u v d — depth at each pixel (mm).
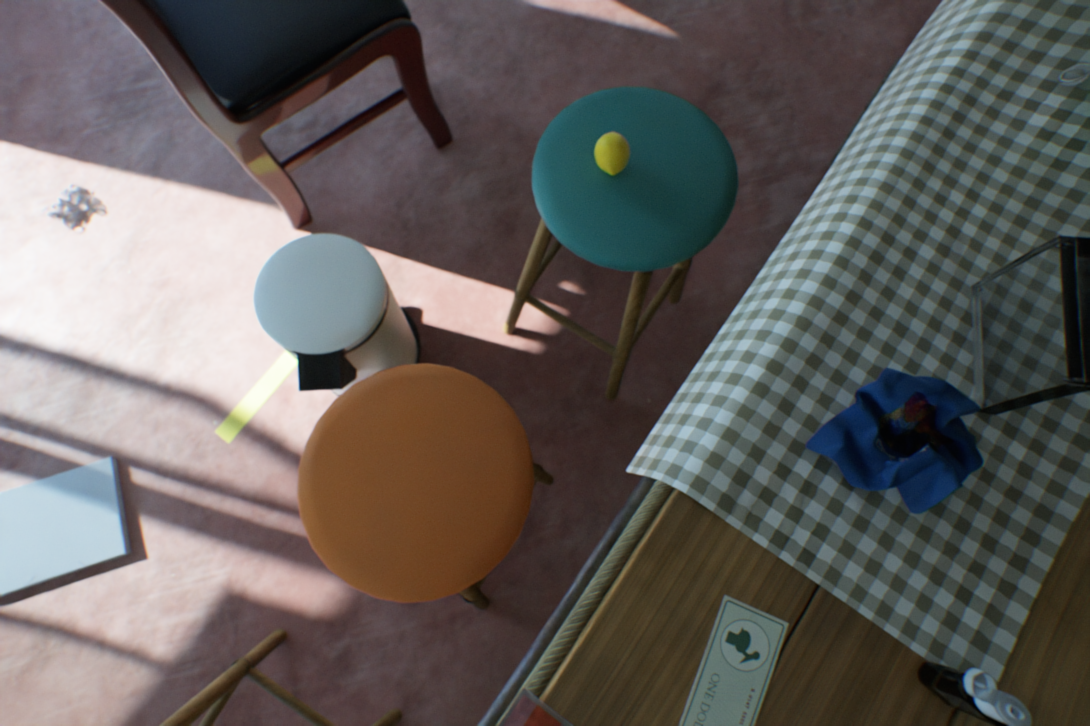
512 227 1742
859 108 1852
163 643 1440
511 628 1450
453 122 1837
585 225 1002
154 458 1563
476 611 1461
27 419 1591
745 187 1774
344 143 1818
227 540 1507
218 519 1521
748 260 1710
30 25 1943
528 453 909
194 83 1174
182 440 1576
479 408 918
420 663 1430
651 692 578
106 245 1731
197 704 1003
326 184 1780
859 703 573
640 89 1083
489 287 1691
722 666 583
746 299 764
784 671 582
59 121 1850
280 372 1624
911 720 569
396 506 879
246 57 1318
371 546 864
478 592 1256
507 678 1421
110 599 1467
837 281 688
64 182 1790
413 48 1437
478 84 1875
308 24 1331
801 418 648
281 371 1625
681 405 711
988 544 612
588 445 1568
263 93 1330
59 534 1484
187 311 1673
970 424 646
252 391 1610
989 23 789
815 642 589
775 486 629
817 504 624
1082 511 622
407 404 920
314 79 1346
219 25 1345
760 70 1889
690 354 1635
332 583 1479
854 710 572
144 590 1474
